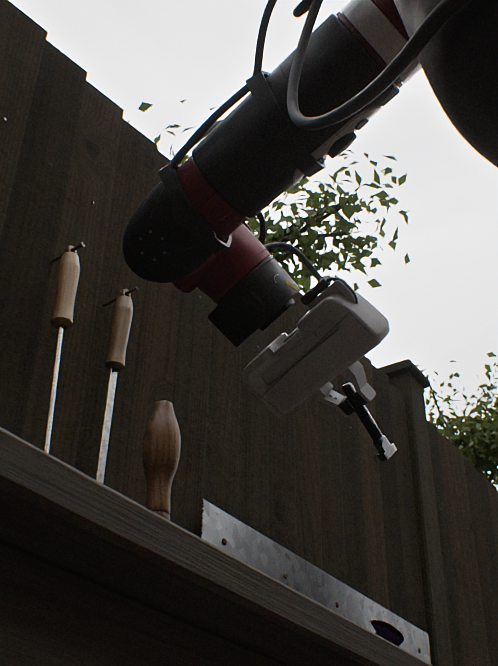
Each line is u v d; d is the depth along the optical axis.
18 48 1.386
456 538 2.417
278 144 0.802
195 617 0.436
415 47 0.390
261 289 0.978
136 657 0.397
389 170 6.038
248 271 0.978
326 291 0.960
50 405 1.115
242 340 1.025
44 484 0.329
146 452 0.597
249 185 0.820
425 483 2.274
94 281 1.363
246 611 0.427
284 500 1.667
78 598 0.378
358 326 0.942
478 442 9.666
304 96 0.785
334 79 0.776
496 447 9.588
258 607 0.429
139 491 1.310
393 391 2.354
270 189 0.828
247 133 0.806
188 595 0.408
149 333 1.461
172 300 1.540
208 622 0.442
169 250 0.860
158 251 0.863
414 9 0.406
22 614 0.349
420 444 2.331
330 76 0.776
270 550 1.519
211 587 0.402
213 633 0.458
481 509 2.701
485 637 2.366
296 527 1.688
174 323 1.521
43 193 1.328
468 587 2.396
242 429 1.626
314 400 1.905
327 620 0.481
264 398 1.066
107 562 0.374
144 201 0.873
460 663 2.163
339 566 1.773
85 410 1.268
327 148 0.817
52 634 0.359
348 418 2.041
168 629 0.422
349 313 0.941
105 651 0.382
